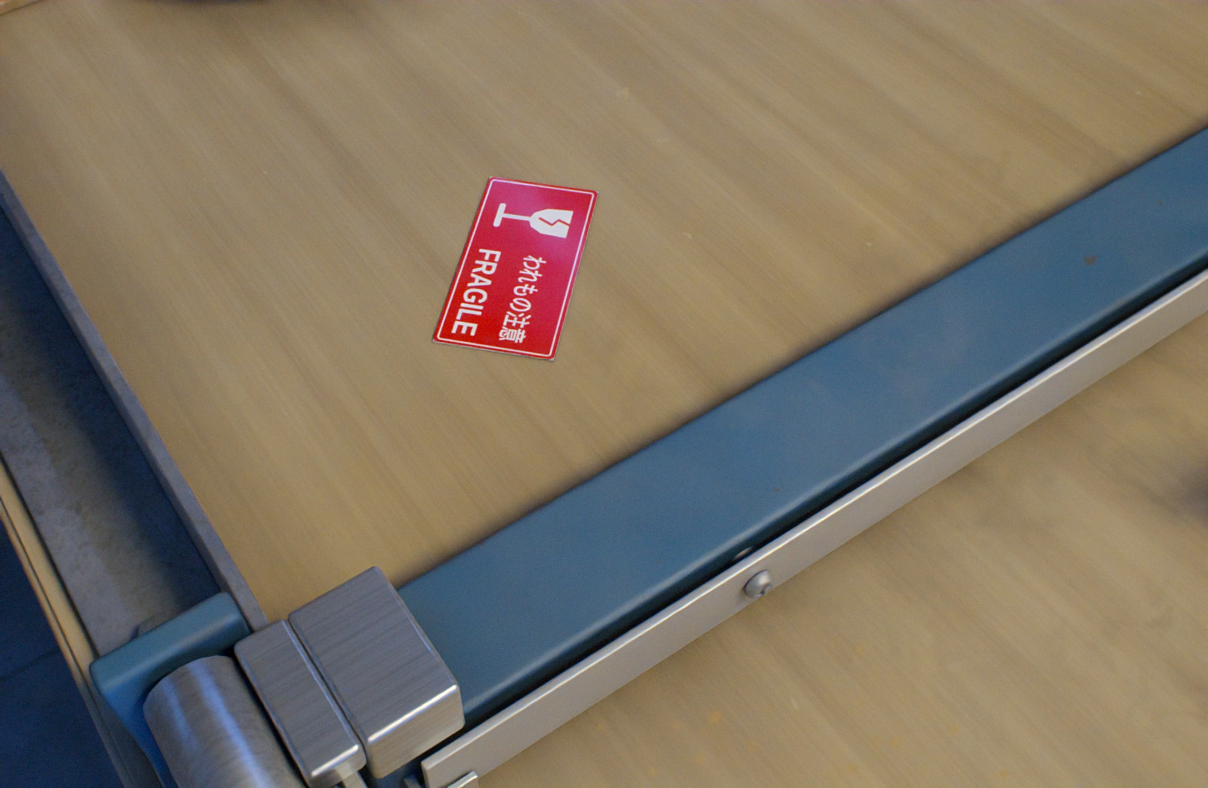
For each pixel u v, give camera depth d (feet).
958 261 1.424
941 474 1.193
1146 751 1.059
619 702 1.099
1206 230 1.283
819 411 1.150
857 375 1.175
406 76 1.665
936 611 1.147
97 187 1.543
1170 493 1.220
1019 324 1.210
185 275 1.443
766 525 1.079
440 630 1.020
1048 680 1.102
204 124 1.614
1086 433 1.268
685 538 1.068
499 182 1.525
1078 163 1.522
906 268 1.419
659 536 1.070
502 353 1.356
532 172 1.538
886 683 1.104
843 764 1.059
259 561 1.200
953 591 1.159
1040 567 1.173
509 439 1.283
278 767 0.872
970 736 1.071
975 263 1.262
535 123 1.597
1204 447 1.253
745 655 1.124
